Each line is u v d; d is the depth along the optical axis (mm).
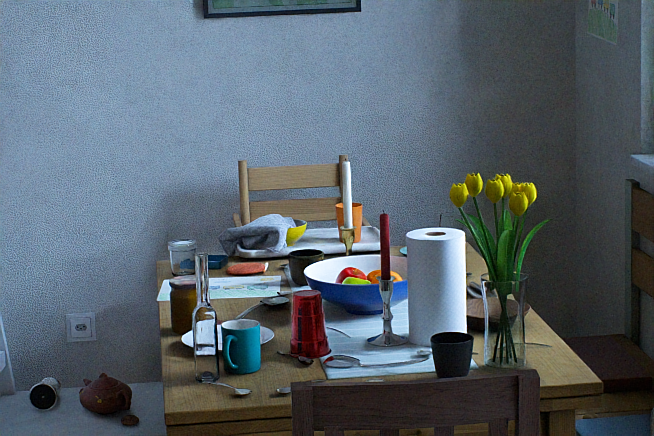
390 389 2566
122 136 4786
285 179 4712
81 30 4710
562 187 4980
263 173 4701
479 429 3080
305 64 4809
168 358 3349
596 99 4702
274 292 3870
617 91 4488
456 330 3364
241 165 4675
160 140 4802
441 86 4872
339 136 4864
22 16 4682
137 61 4747
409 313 3392
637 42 4280
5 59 4700
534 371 2604
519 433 2609
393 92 4858
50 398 3972
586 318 4953
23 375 4893
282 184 4714
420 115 4882
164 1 4722
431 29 4834
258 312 3692
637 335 4401
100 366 4916
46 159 4772
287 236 4268
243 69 4790
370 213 4923
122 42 4731
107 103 4761
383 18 4810
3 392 4112
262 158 4849
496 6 4844
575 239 5018
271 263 4179
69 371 4907
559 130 4943
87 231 4829
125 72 4750
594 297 4848
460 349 3091
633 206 4310
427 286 3336
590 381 3092
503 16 4852
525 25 4866
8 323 4855
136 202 4830
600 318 4796
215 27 4755
